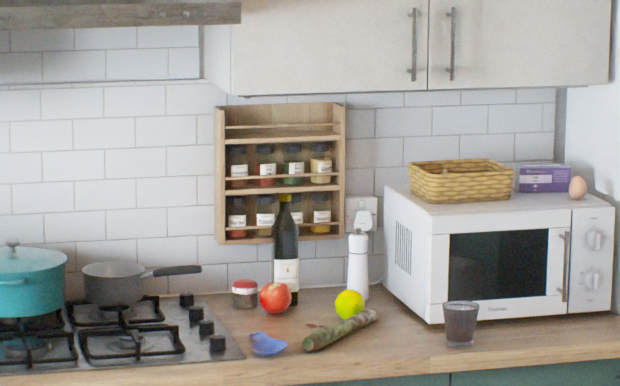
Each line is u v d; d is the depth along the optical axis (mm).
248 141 3883
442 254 3694
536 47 3770
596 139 3967
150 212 3934
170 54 3868
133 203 3919
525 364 3594
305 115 3981
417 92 4049
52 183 3857
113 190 3899
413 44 3646
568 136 4130
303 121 3982
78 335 3593
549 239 3757
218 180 3905
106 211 3905
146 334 3652
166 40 3859
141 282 3765
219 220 3915
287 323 3770
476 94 4091
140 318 3777
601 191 3954
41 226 3872
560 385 3673
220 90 3918
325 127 4000
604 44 3814
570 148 4121
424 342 3630
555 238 3760
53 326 3656
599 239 3753
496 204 3789
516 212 3721
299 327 3739
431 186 3778
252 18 3582
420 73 3710
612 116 3873
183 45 3872
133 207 3921
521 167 3922
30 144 3825
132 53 3844
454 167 3951
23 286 3606
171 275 3722
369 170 4058
